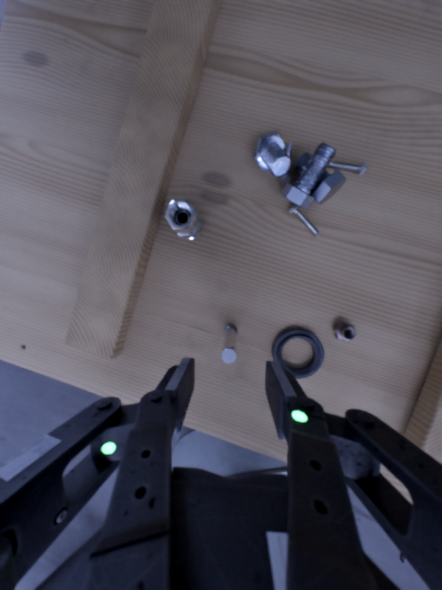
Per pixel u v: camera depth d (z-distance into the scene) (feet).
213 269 0.734
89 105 0.746
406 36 0.654
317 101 0.683
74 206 0.766
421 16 0.649
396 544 0.174
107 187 0.679
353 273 0.696
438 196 0.665
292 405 0.247
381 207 0.681
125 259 0.684
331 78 0.677
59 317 0.789
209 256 0.733
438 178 0.663
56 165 0.766
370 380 0.706
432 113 0.657
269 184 0.707
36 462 0.170
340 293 0.702
